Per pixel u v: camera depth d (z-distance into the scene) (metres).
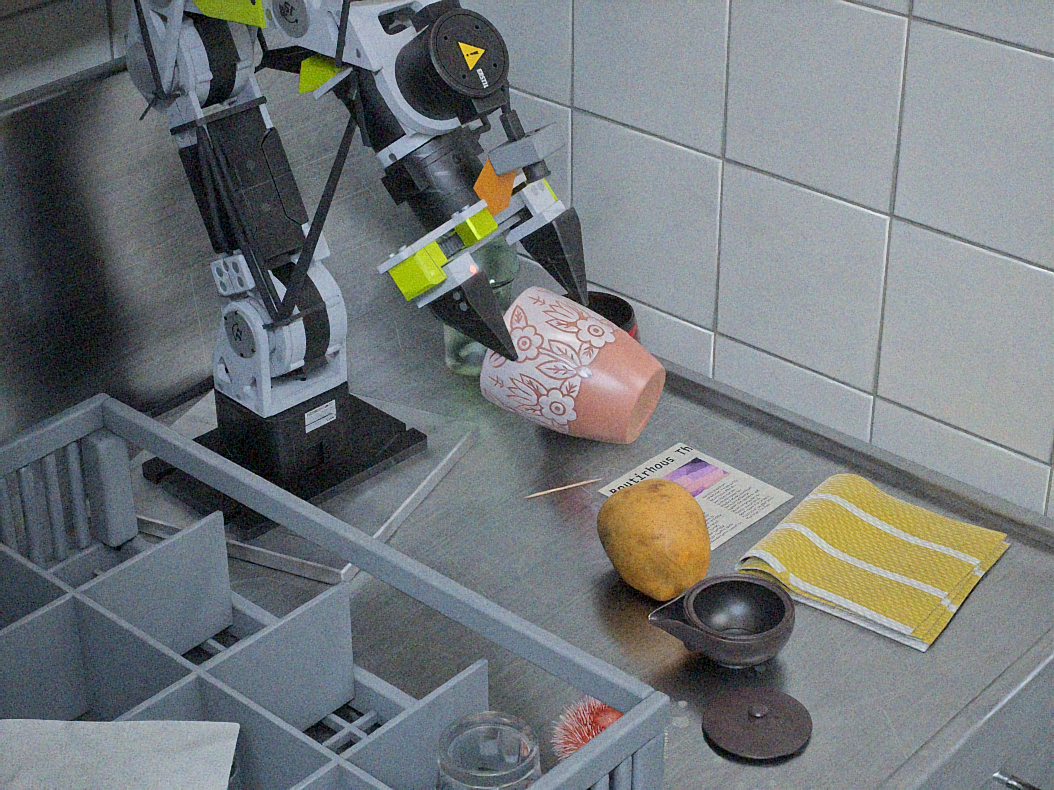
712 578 1.434
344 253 1.784
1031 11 1.395
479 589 1.487
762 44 1.556
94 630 1.305
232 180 1.462
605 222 1.738
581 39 1.676
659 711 1.159
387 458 1.589
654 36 1.623
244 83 1.497
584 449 1.644
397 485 1.574
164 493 1.566
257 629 1.414
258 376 1.512
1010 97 1.432
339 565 1.486
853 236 1.570
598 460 1.631
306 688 1.322
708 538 1.466
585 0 1.656
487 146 1.797
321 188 1.735
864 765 1.325
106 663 1.312
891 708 1.373
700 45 1.596
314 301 1.502
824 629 1.445
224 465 1.368
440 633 1.443
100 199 1.557
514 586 1.489
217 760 1.160
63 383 1.591
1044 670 1.393
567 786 1.112
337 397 1.560
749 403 1.682
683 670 1.407
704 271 1.685
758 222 1.627
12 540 1.422
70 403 1.603
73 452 1.437
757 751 1.328
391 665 1.413
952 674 1.403
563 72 1.703
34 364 1.563
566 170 1.745
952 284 1.526
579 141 1.722
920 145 1.497
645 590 1.465
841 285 1.596
